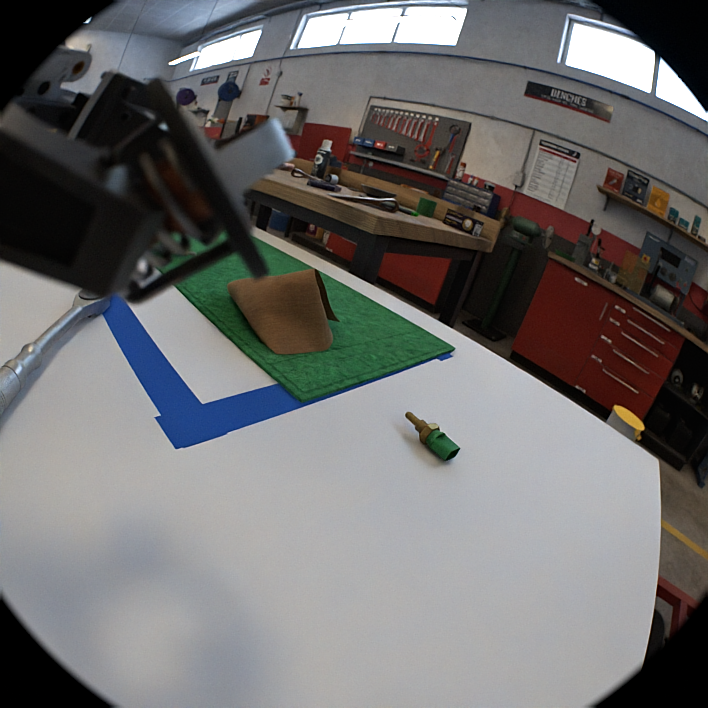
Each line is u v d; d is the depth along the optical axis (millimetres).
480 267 3518
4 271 374
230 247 86
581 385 2455
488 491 304
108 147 101
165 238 70
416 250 1000
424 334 581
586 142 2536
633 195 2278
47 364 266
